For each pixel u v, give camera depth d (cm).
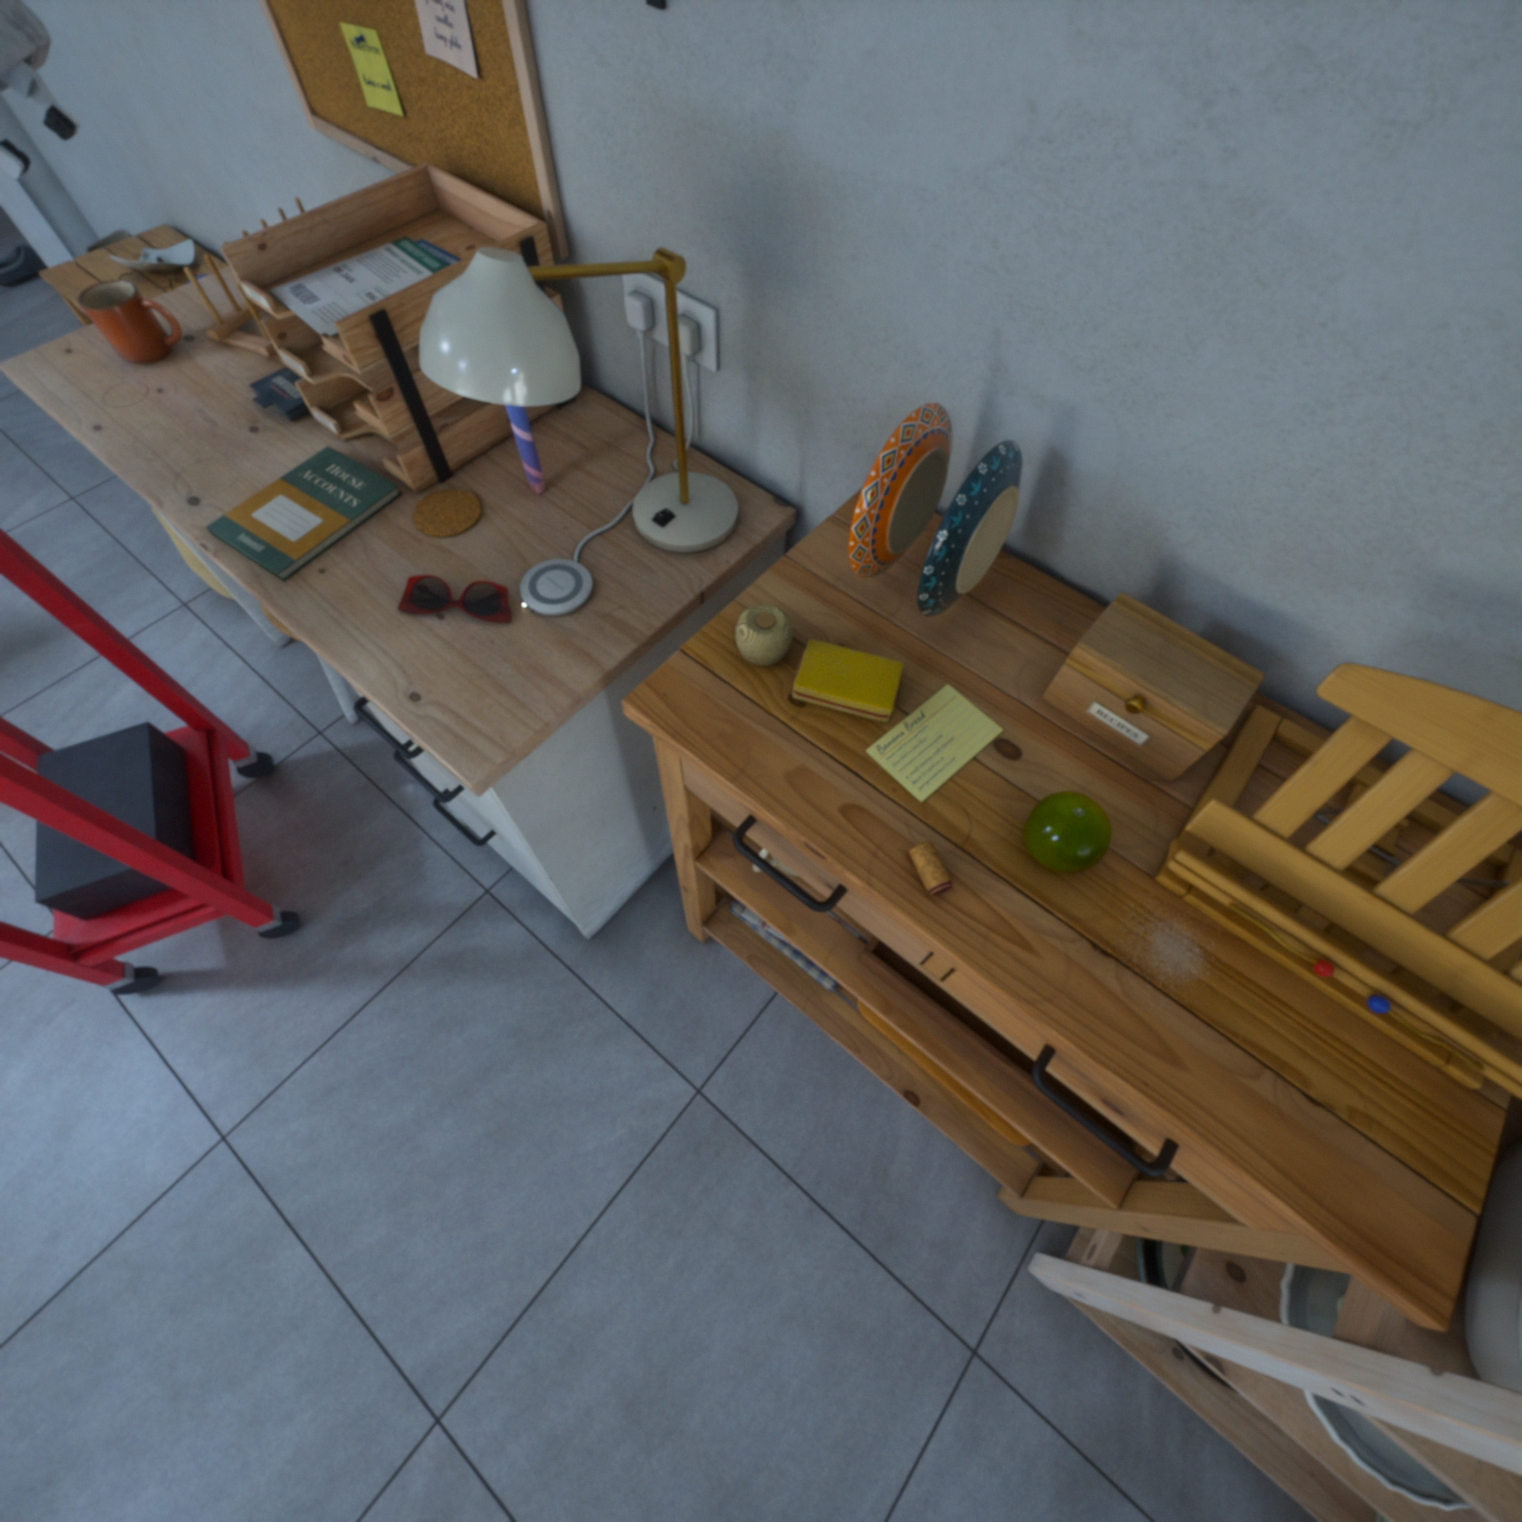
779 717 74.8
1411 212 48.9
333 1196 125.3
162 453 109.2
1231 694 66.1
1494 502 56.2
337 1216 123.9
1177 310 61.3
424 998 141.9
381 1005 141.0
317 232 98.9
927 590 70.6
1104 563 81.9
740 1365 115.6
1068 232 62.6
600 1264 121.6
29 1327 115.4
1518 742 50.8
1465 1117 57.9
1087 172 58.9
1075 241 62.7
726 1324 118.1
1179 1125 57.0
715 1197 126.8
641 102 80.9
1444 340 52.0
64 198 240.5
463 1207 125.0
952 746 73.4
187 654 180.9
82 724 170.1
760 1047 139.2
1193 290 59.6
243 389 117.3
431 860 156.0
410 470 103.0
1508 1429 47.3
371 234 104.2
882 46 62.3
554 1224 124.2
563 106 88.1
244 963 144.2
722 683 76.7
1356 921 59.0
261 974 143.3
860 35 62.9
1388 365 54.9
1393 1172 55.8
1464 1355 63.5
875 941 98.2
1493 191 46.0
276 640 180.5
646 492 104.6
